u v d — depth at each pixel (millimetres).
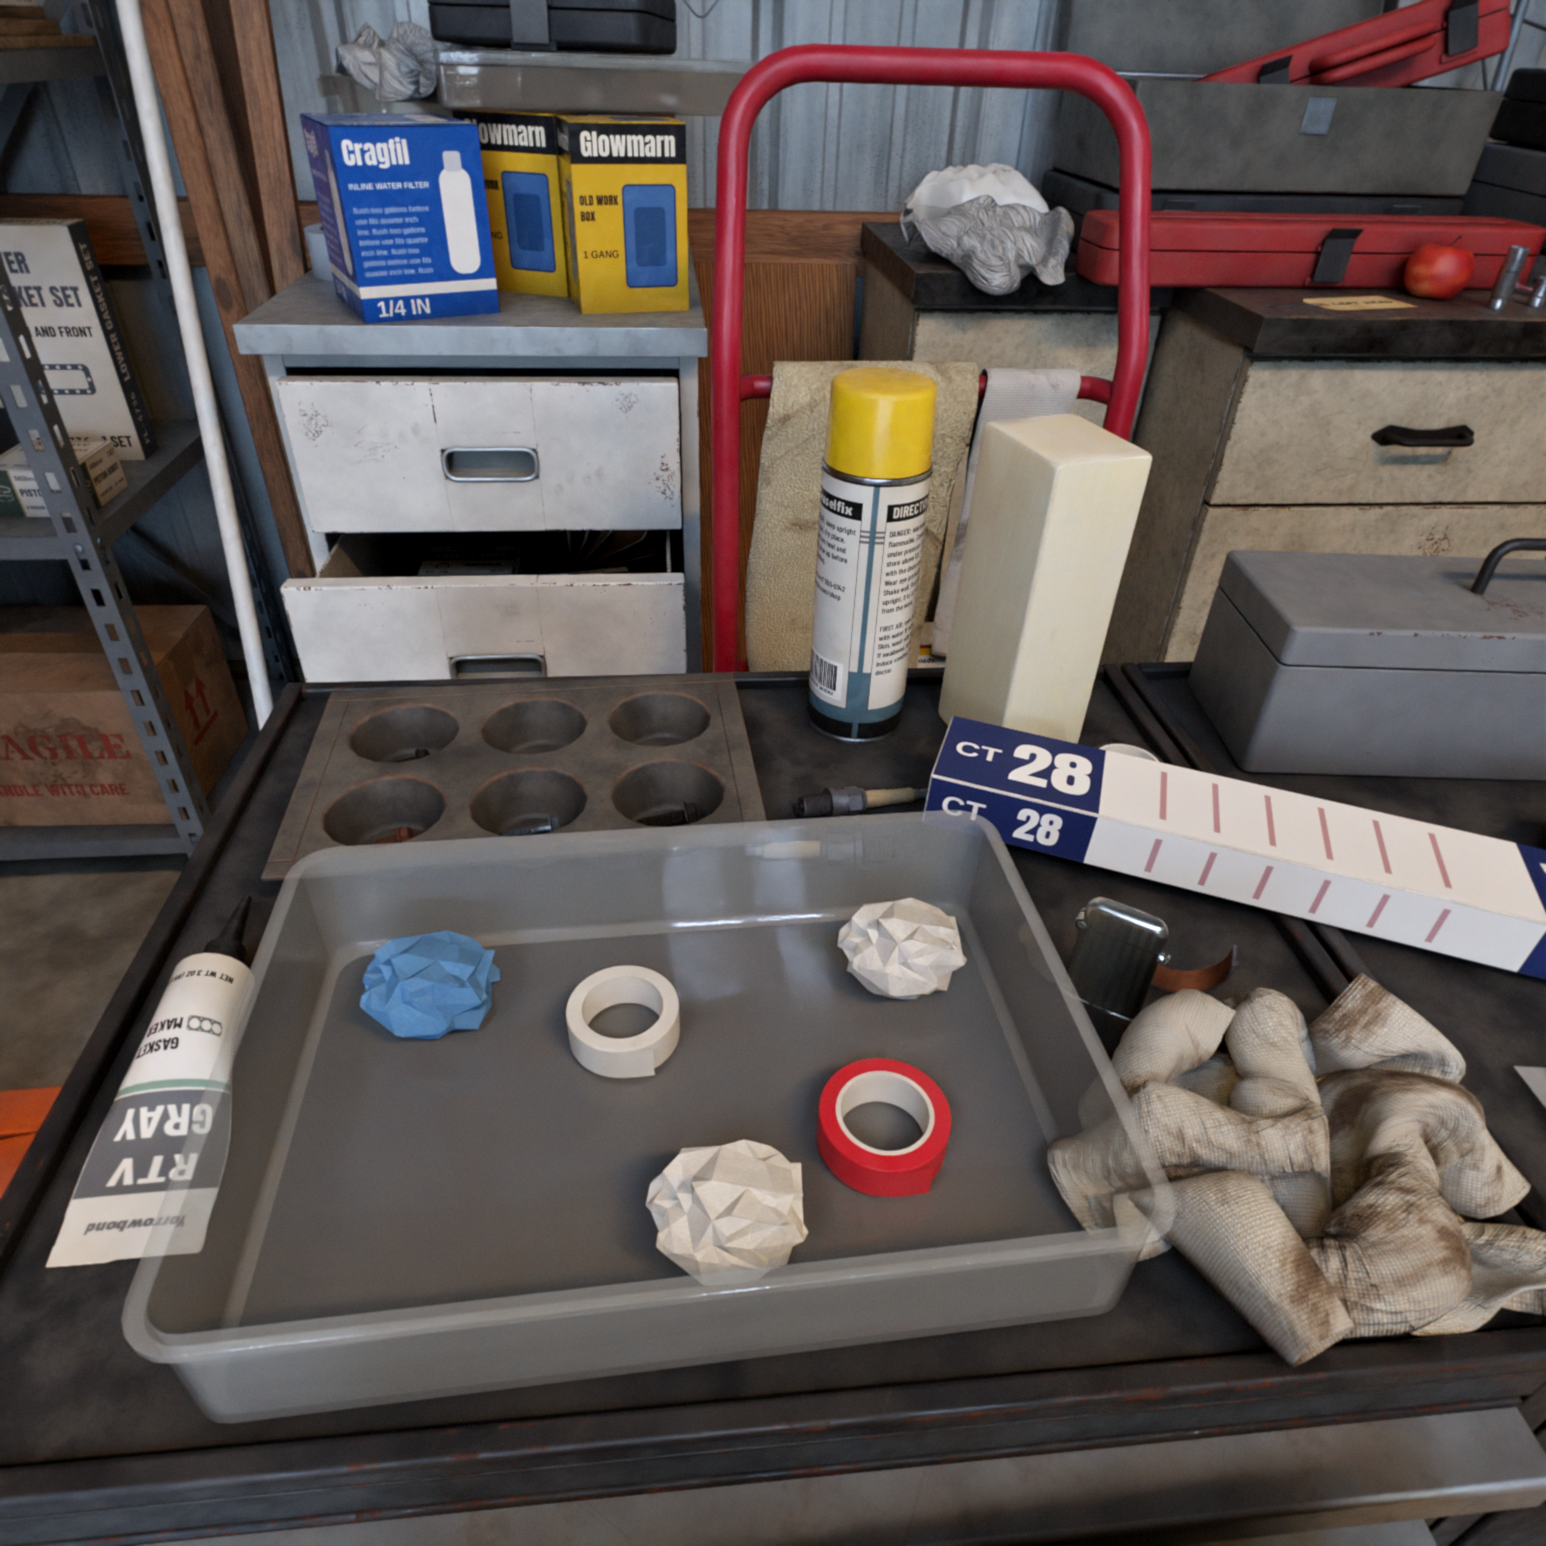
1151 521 1389
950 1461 372
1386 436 1207
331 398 1026
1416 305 1167
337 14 1411
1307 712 654
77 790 1508
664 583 1045
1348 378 1169
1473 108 1270
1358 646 626
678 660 1099
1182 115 1238
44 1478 329
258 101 1187
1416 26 1210
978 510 630
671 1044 475
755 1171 390
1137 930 477
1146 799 578
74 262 1316
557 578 1043
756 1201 380
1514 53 1563
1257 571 686
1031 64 805
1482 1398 390
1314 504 1270
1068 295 1281
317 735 632
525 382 1037
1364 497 1259
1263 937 559
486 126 1058
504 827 613
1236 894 562
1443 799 668
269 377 1052
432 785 599
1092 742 710
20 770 1480
